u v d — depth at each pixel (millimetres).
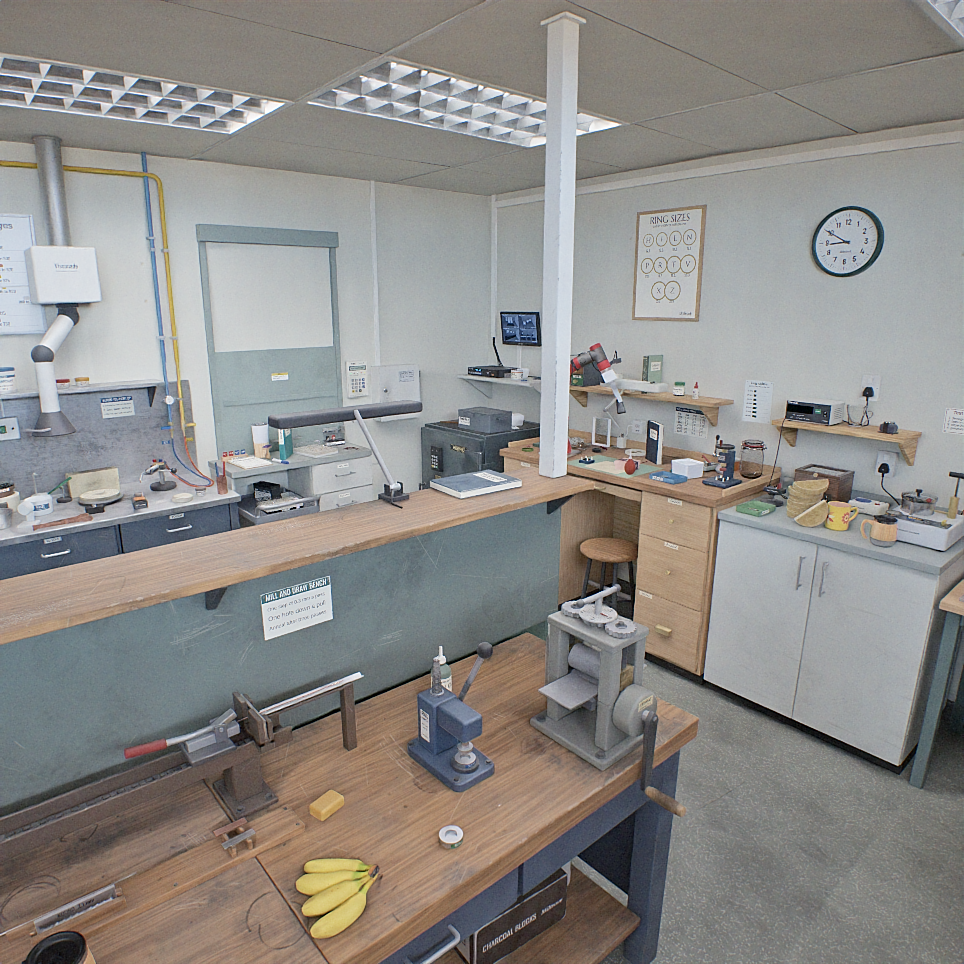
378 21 1704
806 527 2673
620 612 3962
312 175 3698
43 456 3101
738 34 1764
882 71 2004
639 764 1455
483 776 1388
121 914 1043
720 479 3145
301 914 1071
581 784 1379
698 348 3516
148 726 1344
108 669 1271
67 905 1035
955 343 2618
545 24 1695
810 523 2666
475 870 1163
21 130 2622
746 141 2948
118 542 2881
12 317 2913
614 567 3506
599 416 4111
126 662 1291
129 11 1592
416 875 1152
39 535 2630
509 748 1496
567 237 1815
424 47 1888
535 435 4295
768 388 3258
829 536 2566
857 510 2640
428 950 1162
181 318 3403
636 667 1456
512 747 1500
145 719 1337
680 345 3596
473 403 4797
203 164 3317
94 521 2767
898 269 2730
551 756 1468
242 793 1306
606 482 3565
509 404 4713
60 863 1158
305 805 1318
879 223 2730
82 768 1272
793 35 1757
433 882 1137
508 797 1343
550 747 1499
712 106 2427
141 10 1590
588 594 4086
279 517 3447
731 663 2970
